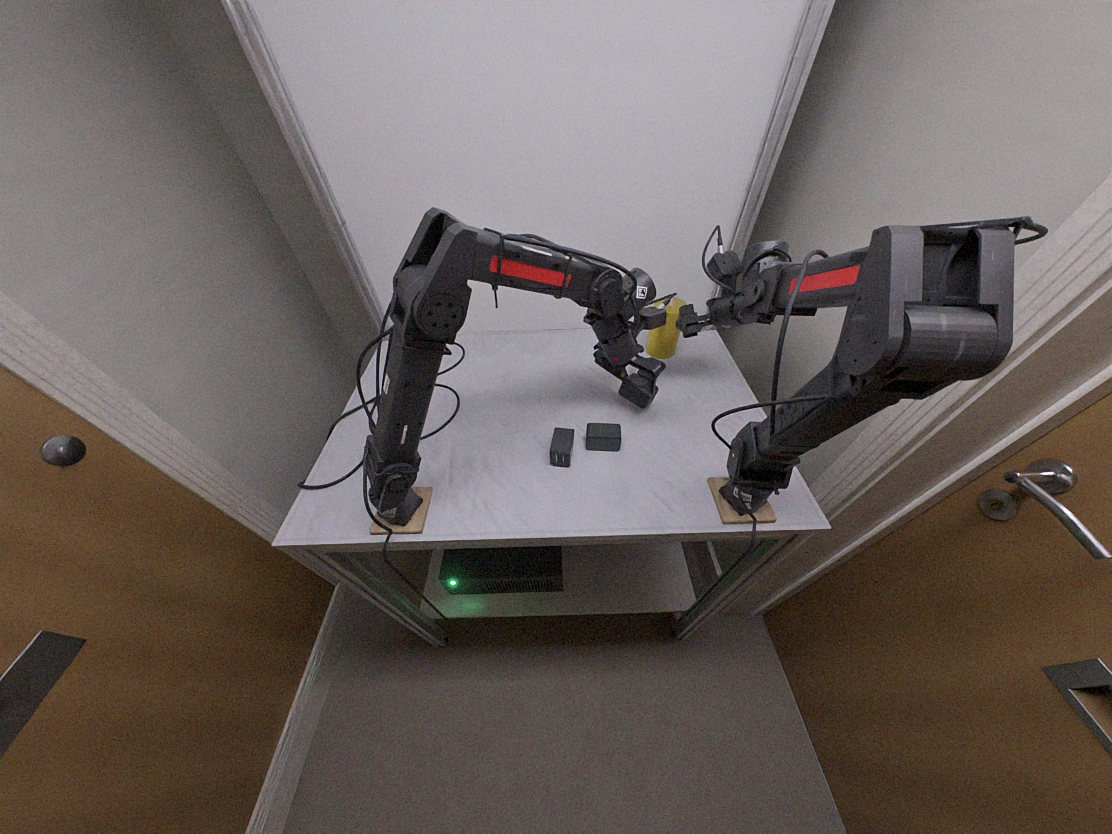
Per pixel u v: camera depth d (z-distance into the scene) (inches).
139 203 27.91
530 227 30.49
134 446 26.44
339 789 40.29
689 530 22.42
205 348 32.73
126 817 25.19
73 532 23.08
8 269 20.97
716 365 33.36
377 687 46.57
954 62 19.19
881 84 23.34
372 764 41.61
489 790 39.92
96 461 24.40
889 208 23.17
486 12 21.45
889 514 28.81
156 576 27.71
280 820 37.99
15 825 20.15
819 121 28.67
